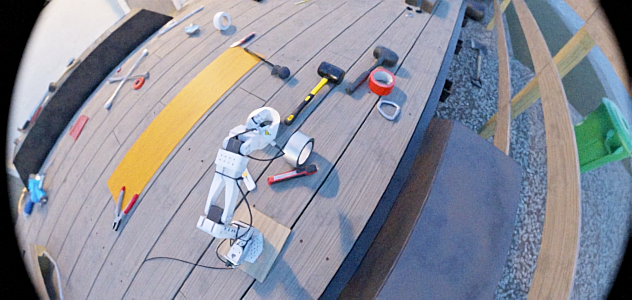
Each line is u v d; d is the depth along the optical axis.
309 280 0.498
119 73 0.930
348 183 0.614
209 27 1.036
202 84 0.805
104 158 0.658
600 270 0.709
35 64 0.892
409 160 0.684
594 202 1.005
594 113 0.800
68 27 1.115
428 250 0.329
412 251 0.330
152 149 0.670
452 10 1.167
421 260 0.322
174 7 2.347
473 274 0.301
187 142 0.682
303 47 0.889
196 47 0.946
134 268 0.478
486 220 0.344
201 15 1.134
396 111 0.704
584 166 0.935
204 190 0.604
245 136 0.358
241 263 0.461
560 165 0.423
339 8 1.070
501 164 0.397
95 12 1.357
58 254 0.439
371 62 0.841
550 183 0.446
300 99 0.750
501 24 1.487
